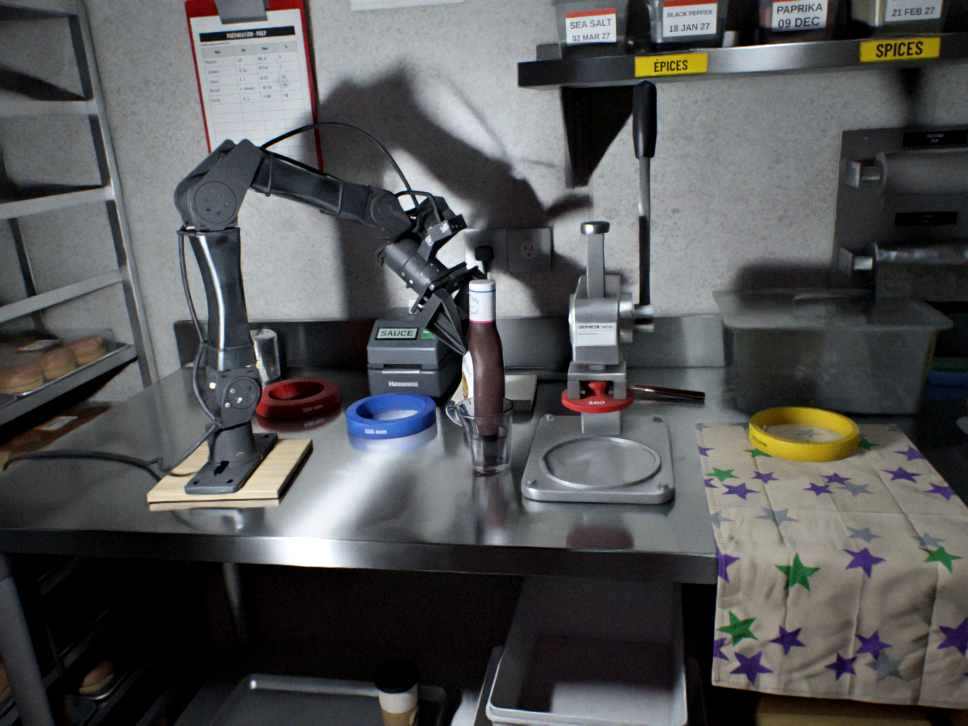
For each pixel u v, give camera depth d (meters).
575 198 1.470
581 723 1.179
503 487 1.067
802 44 1.078
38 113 1.413
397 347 1.383
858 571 0.852
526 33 1.394
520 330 1.542
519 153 1.461
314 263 1.595
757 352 1.479
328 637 1.888
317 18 1.445
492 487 1.069
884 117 1.343
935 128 1.329
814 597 0.868
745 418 1.250
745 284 1.468
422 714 1.584
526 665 1.492
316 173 1.162
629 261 1.490
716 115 1.385
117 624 1.772
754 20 1.329
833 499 0.983
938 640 0.860
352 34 1.443
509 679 1.352
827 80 1.339
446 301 1.169
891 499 0.975
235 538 0.982
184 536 0.994
